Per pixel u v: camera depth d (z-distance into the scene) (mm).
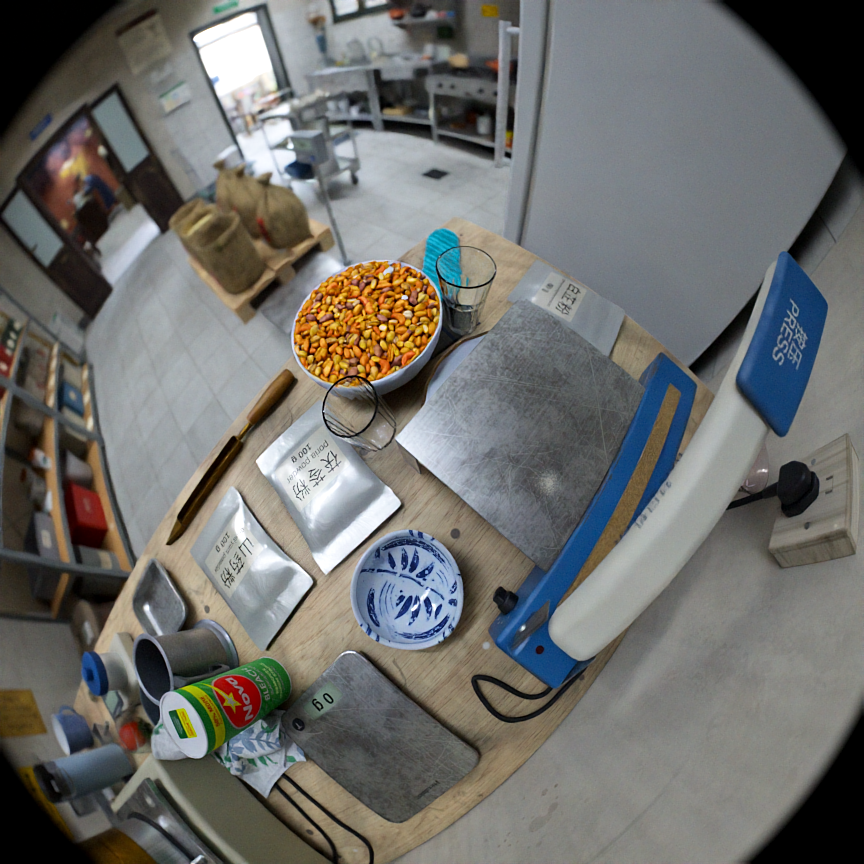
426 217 1844
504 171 2047
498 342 370
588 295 455
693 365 598
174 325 1802
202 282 1924
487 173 2040
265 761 271
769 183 144
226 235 1224
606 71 211
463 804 247
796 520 113
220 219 1338
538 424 332
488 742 280
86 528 1047
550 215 532
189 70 1240
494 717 292
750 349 121
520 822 176
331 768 264
